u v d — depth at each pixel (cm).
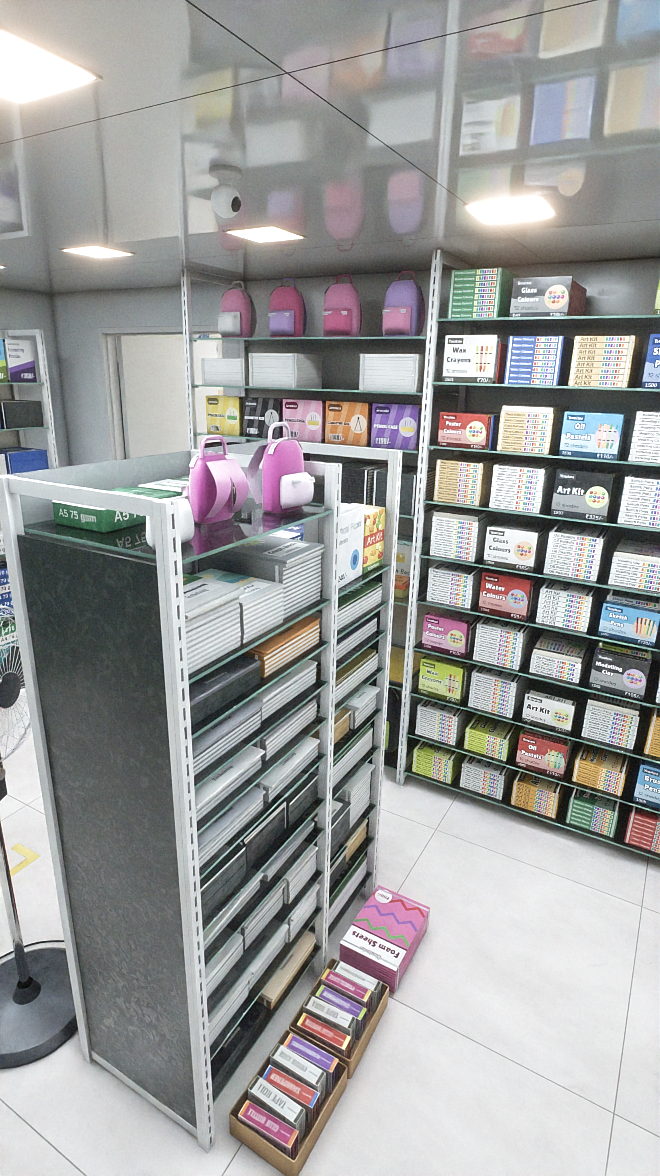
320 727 171.7
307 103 104.7
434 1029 185.3
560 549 233.2
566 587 241.8
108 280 322.3
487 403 271.4
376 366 249.0
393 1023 186.8
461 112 106.8
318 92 100.5
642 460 211.8
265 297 310.8
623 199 155.9
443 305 269.4
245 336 284.7
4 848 170.4
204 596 119.9
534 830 268.4
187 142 124.0
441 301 269.4
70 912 157.2
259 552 145.9
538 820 274.5
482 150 124.7
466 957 208.8
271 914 168.9
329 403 267.0
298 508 150.0
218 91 100.9
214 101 104.7
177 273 294.2
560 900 232.5
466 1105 165.9
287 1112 154.6
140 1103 164.6
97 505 110.9
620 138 116.4
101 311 367.4
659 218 173.1
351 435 265.8
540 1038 183.3
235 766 139.6
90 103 106.4
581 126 111.3
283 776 155.6
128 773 128.6
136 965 148.3
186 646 115.7
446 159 130.4
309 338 257.2
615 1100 167.7
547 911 227.5
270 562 141.9
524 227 188.0
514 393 264.8
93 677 125.6
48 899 227.7
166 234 209.5
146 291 347.1
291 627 153.8
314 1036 174.7
